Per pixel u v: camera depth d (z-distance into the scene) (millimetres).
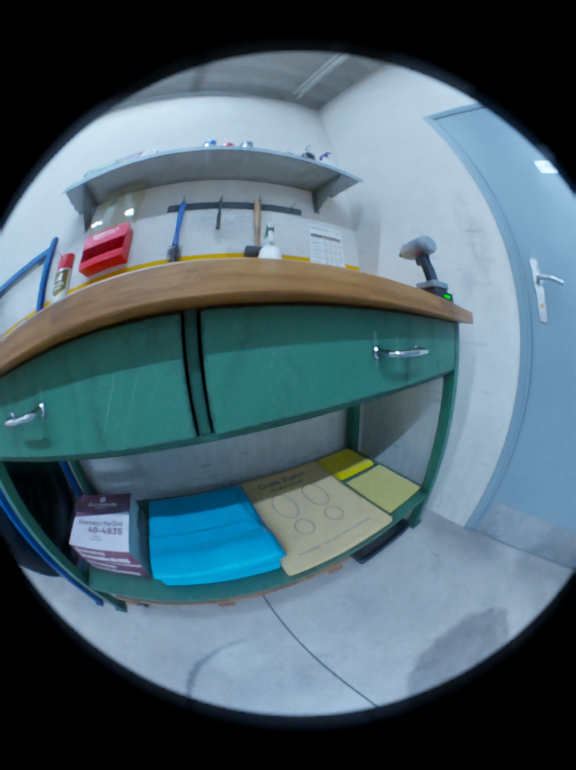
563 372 199
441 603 227
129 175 224
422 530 666
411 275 747
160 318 189
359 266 998
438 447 623
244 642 190
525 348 359
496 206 221
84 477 451
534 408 340
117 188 252
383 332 345
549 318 227
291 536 557
